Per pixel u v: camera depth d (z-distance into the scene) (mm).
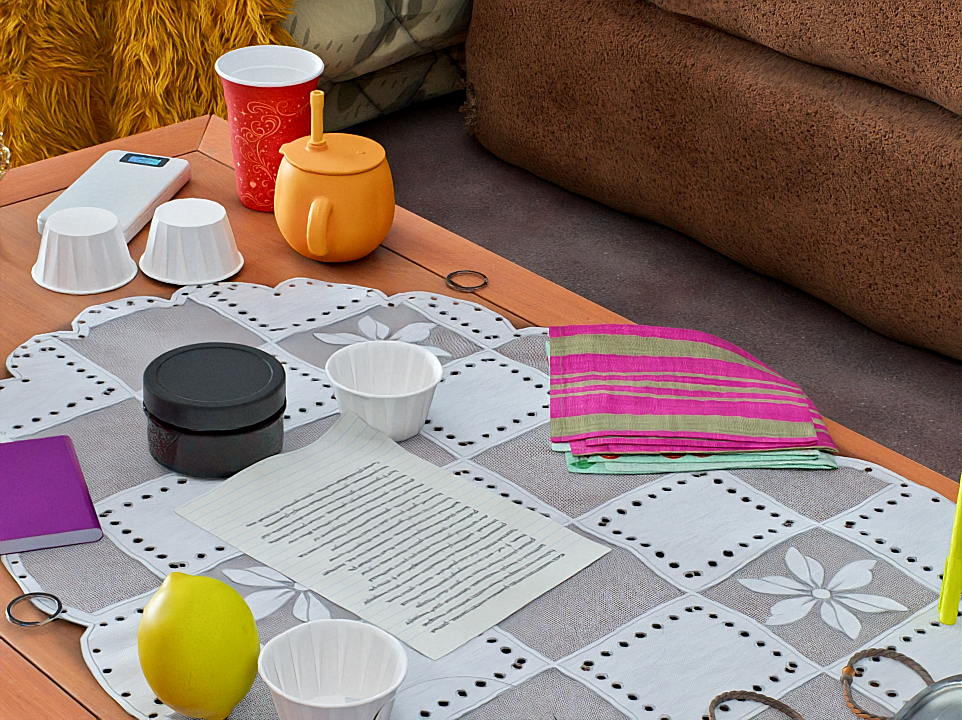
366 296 1536
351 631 1125
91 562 1234
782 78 1746
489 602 1215
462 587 1227
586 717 1133
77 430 1370
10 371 1423
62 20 2071
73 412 1382
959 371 1756
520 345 1494
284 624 1195
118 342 1475
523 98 2002
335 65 2007
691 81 1809
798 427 1382
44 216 1609
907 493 1338
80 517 1259
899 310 1739
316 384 1424
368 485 1320
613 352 1462
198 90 2003
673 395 1415
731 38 1792
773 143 1759
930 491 1338
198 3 1966
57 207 1624
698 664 1170
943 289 1697
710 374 1440
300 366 1449
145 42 2002
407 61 2171
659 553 1272
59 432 1367
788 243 1804
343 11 2000
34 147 2092
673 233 1968
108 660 1154
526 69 1978
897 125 1676
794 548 1273
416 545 1263
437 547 1262
